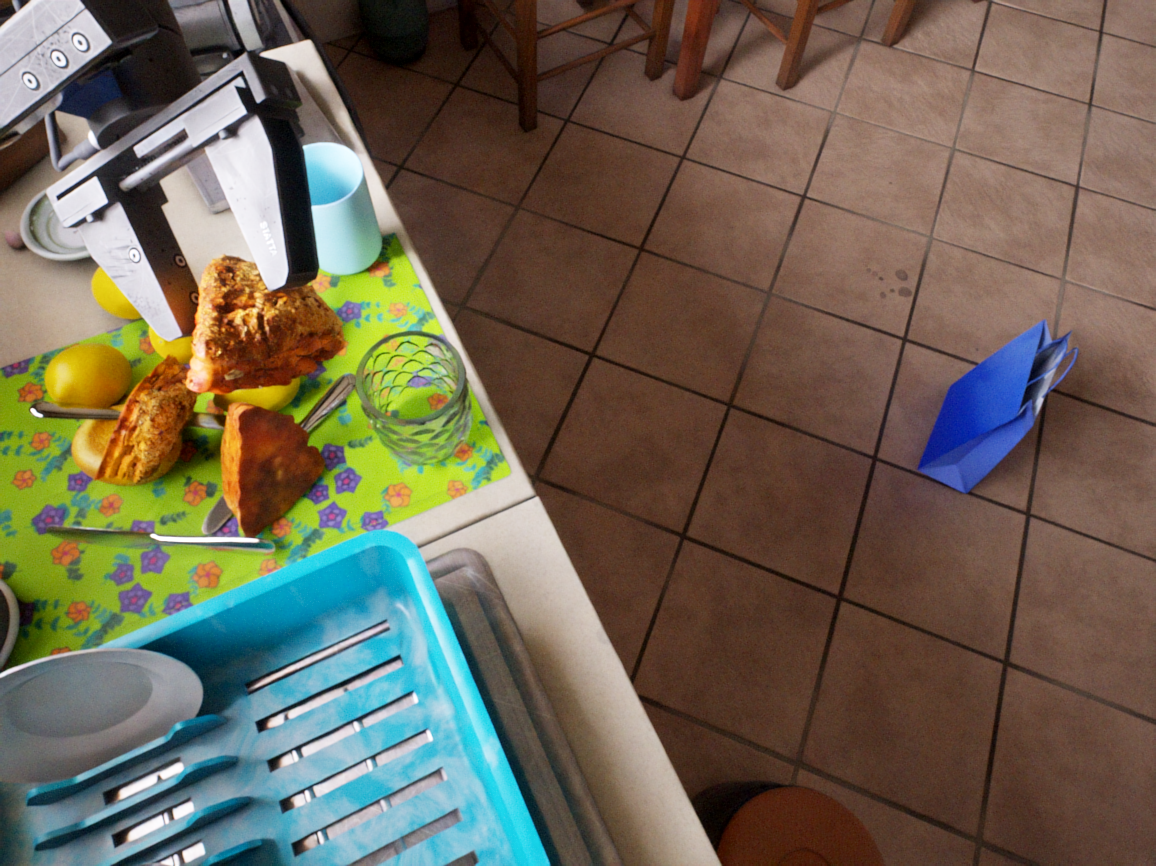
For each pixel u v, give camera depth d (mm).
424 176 1933
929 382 1717
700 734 1385
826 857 988
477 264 1819
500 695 544
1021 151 2031
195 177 725
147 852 492
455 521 601
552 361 1710
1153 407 1707
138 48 342
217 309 342
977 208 1941
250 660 544
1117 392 1721
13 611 542
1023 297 1826
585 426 1644
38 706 464
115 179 377
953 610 1496
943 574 1527
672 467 1609
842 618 1483
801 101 2089
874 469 1623
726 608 1485
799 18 1925
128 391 640
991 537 1564
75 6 276
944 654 1460
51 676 452
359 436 629
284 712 541
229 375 334
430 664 545
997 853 1319
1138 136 2068
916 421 1673
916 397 1699
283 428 558
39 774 485
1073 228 1923
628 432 1641
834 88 2112
